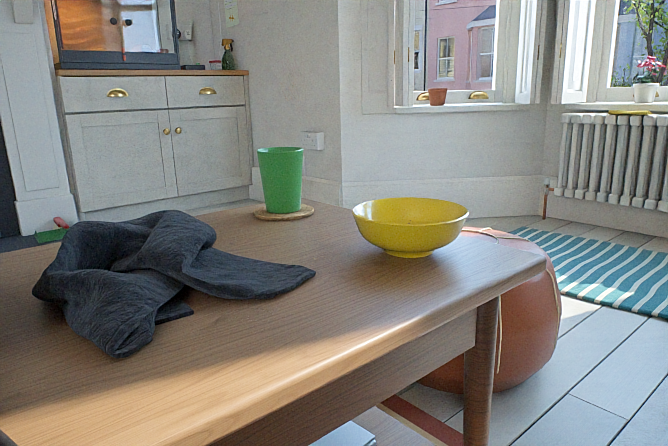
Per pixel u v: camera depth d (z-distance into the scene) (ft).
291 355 1.196
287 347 1.234
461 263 1.794
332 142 7.703
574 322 4.341
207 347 1.244
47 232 6.875
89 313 1.295
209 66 9.996
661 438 2.877
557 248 6.279
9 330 1.359
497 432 2.979
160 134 8.295
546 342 3.242
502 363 3.124
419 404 3.269
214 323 1.374
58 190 7.438
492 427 3.025
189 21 9.550
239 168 9.452
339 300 1.505
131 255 1.697
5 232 7.163
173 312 1.418
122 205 8.100
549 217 7.861
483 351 1.906
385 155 7.648
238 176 9.452
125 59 7.783
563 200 7.643
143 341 1.216
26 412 0.998
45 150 7.202
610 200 6.799
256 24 8.653
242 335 1.301
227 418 1.000
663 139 6.206
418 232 1.720
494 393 3.364
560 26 6.393
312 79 7.775
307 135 7.926
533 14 6.735
